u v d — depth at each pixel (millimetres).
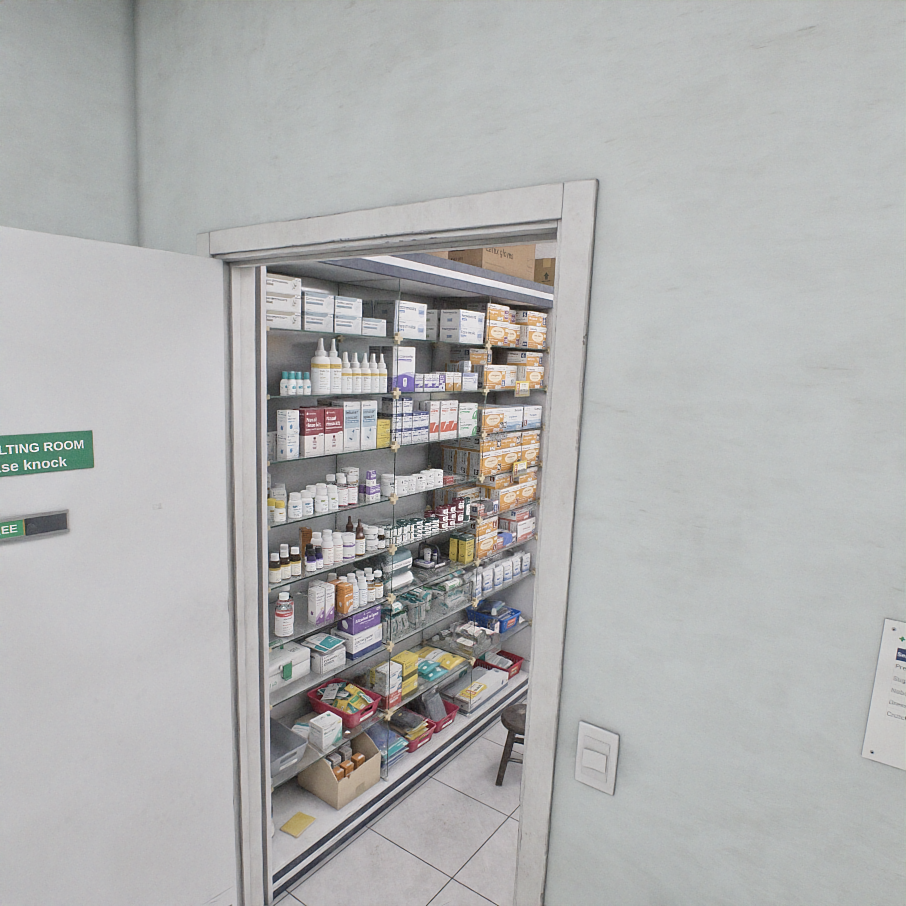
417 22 1197
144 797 1627
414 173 1239
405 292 2766
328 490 2192
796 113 858
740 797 1004
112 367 1429
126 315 1437
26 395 1303
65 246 1321
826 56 830
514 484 3257
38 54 1561
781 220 884
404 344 2831
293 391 1984
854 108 819
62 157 1640
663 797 1080
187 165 1659
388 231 1277
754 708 977
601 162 1023
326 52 1337
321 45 1343
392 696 2608
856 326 846
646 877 1115
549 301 3188
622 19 977
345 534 2304
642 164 986
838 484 879
